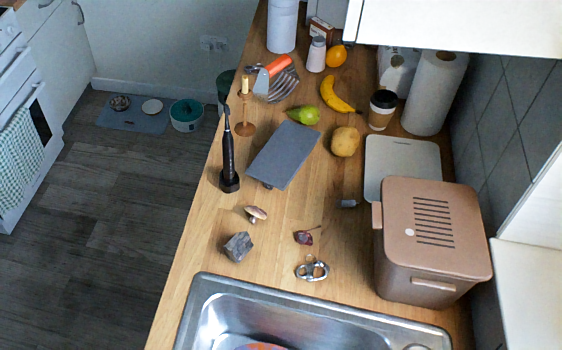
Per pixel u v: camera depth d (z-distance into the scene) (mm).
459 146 1115
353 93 1353
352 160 1186
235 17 2266
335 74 1420
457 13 629
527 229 806
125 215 2247
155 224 2192
